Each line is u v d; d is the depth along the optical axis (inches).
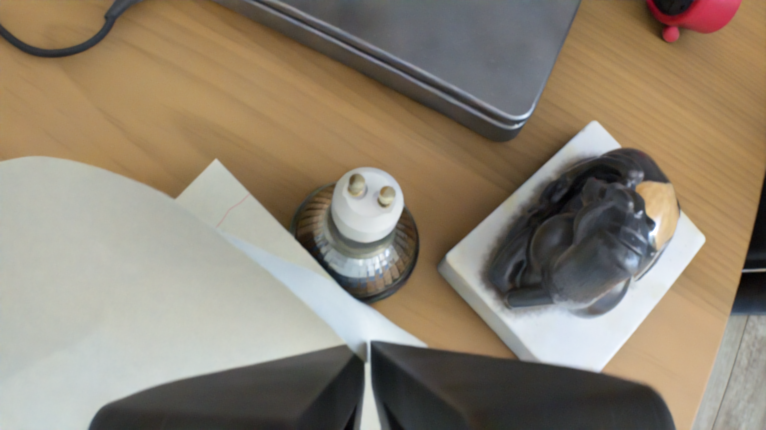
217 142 9.96
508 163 10.51
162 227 5.39
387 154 10.27
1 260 6.23
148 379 6.23
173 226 5.28
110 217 5.68
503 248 9.08
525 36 10.40
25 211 6.02
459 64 10.00
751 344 41.52
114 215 5.64
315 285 4.82
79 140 9.66
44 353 6.18
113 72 10.17
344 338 4.26
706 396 39.70
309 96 10.47
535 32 10.47
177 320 6.19
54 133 9.64
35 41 10.20
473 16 10.40
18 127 9.59
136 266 5.99
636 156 8.83
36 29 10.28
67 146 9.60
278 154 10.02
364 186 8.02
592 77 11.42
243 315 6.17
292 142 10.13
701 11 10.76
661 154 11.03
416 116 10.59
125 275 6.05
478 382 2.78
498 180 10.37
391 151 10.30
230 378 3.04
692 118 11.45
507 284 8.78
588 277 7.11
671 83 11.67
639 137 11.09
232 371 3.26
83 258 6.06
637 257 6.91
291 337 6.25
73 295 6.20
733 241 10.61
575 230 7.30
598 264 6.94
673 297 10.05
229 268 5.74
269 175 9.88
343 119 10.39
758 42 12.57
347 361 3.80
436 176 10.25
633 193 7.11
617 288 8.03
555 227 8.28
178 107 10.09
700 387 9.54
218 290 6.02
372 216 7.86
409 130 10.48
